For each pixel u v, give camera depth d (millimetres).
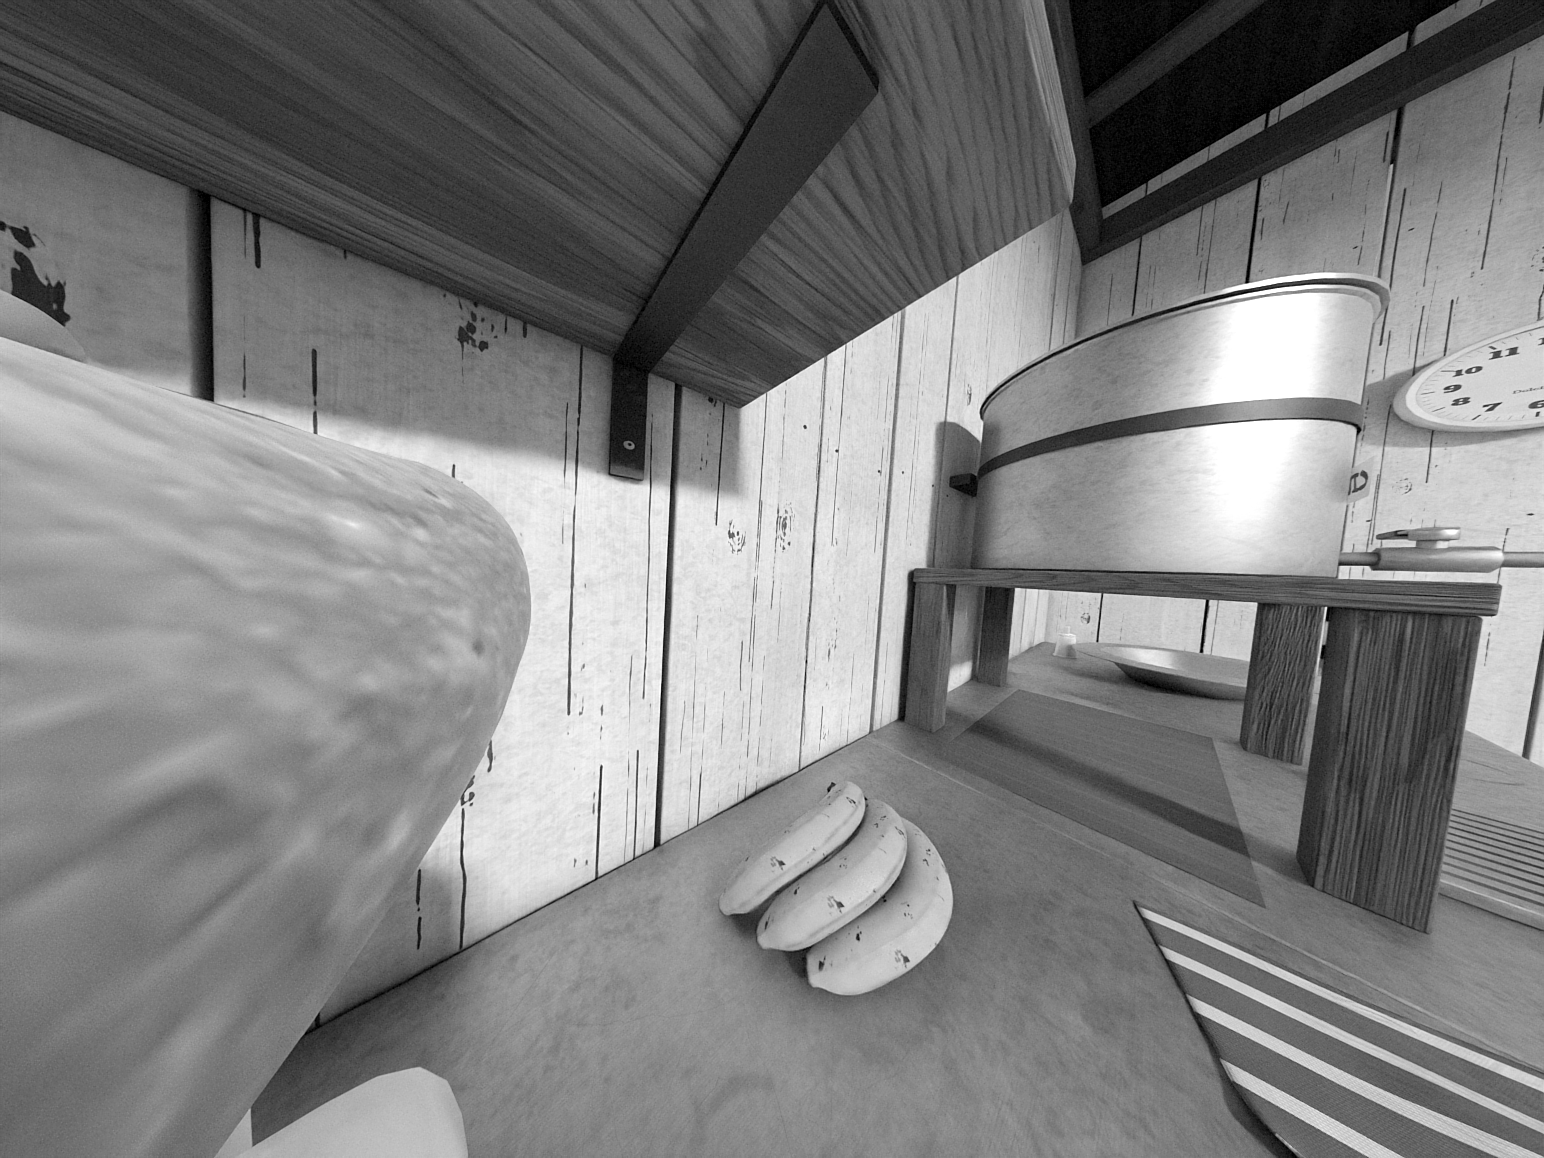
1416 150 721
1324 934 224
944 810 329
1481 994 194
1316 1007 185
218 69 96
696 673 290
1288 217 839
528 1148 133
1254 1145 139
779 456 332
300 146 114
